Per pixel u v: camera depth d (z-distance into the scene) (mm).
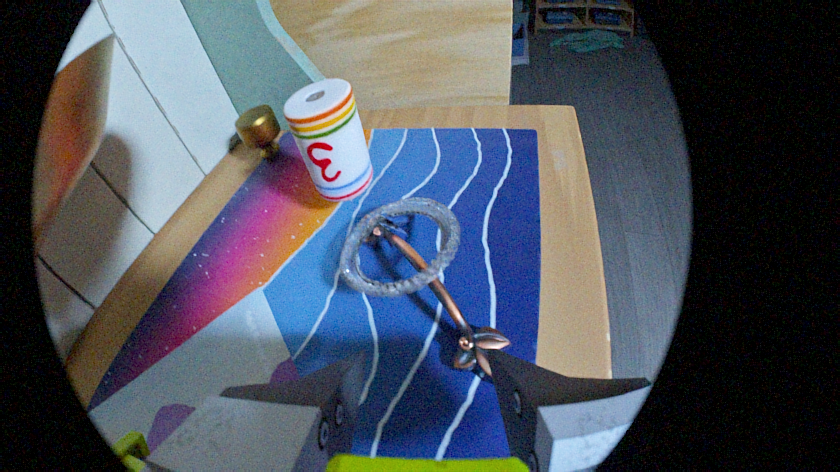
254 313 208
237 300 221
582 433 54
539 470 62
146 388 188
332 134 189
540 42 2276
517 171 231
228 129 389
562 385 76
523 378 86
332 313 193
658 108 1415
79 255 239
